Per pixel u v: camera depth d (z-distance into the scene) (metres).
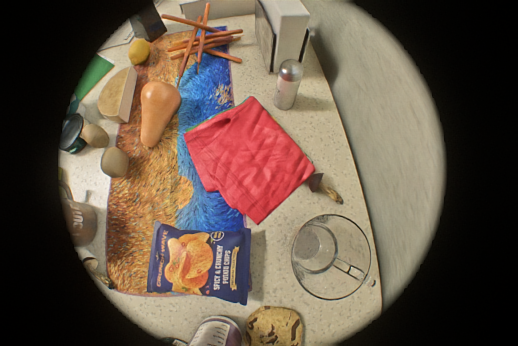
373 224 0.282
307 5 0.401
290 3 0.238
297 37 0.267
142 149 0.295
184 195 0.269
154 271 0.208
